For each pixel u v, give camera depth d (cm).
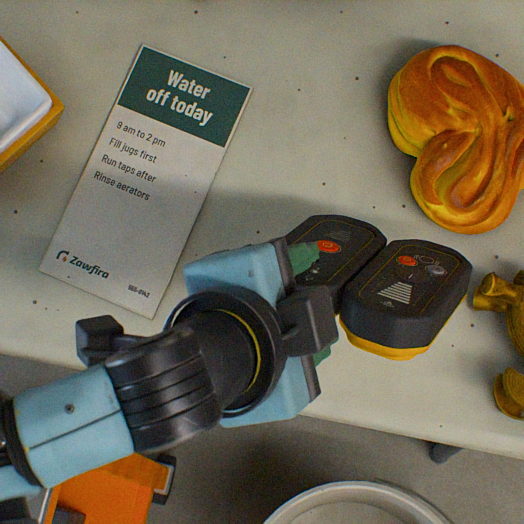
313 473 156.3
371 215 88.2
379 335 66.9
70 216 89.4
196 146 90.2
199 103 91.1
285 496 155.8
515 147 84.3
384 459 156.2
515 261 86.5
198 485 156.9
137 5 93.9
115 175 90.0
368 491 131.7
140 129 90.9
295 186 89.1
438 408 84.2
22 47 93.6
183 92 91.4
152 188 89.6
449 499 154.3
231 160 90.0
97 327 60.9
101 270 88.1
